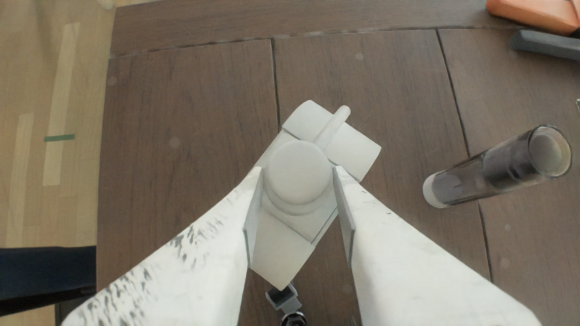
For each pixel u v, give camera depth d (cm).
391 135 30.3
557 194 28.7
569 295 26.3
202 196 29.0
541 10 30.6
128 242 28.0
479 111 30.9
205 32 33.3
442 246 27.7
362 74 31.9
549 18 30.8
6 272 30.7
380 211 11.4
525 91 31.5
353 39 32.9
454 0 34.3
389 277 8.0
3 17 131.1
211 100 31.4
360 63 32.2
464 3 34.2
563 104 31.1
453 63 32.2
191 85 31.8
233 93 31.5
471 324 6.3
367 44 32.8
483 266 27.2
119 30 33.6
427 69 32.1
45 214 108.1
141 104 31.4
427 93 31.4
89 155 113.5
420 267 8.3
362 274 9.0
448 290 7.4
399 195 28.9
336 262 27.5
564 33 32.0
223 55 32.6
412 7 34.0
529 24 32.6
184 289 7.6
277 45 32.8
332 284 27.1
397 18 33.6
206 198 29.0
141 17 34.0
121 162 29.9
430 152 29.9
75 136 115.4
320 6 34.0
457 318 6.5
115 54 32.9
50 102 119.1
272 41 33.2
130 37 33.4
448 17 33.7
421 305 6.9
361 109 31.0
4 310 47.5
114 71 32.4
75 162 112.8
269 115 30.9
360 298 9.3
